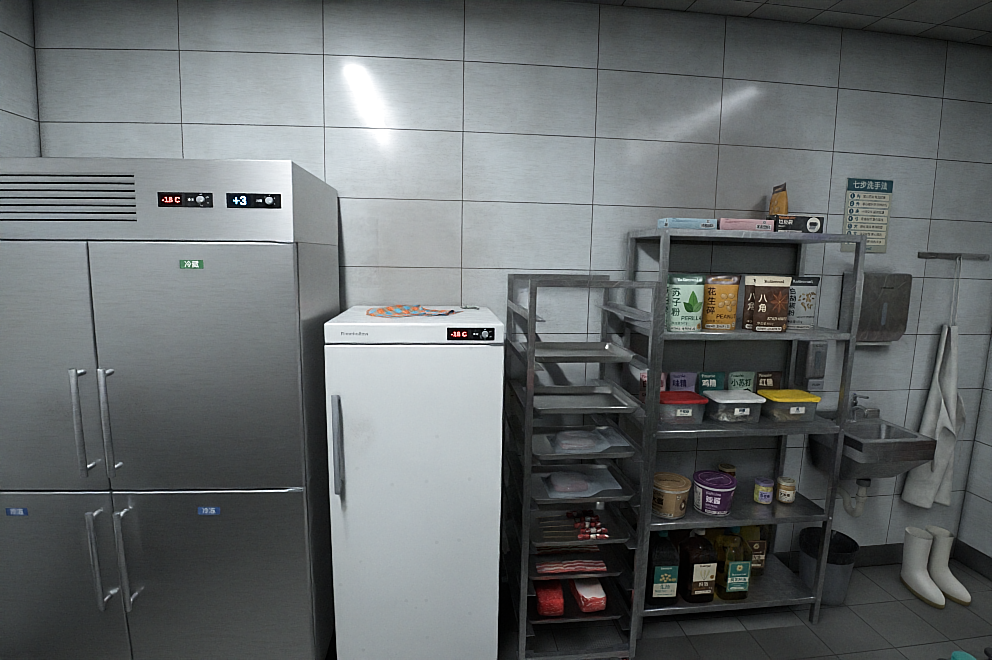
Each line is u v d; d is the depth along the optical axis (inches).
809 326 89.58
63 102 83.52
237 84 86.02
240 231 61.41
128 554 65.47
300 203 64.96
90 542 62.35
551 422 100.31
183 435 64.02
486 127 91.19
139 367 62.29
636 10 90.82
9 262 58.99
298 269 64.56
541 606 82.11
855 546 100.30
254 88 86.39
